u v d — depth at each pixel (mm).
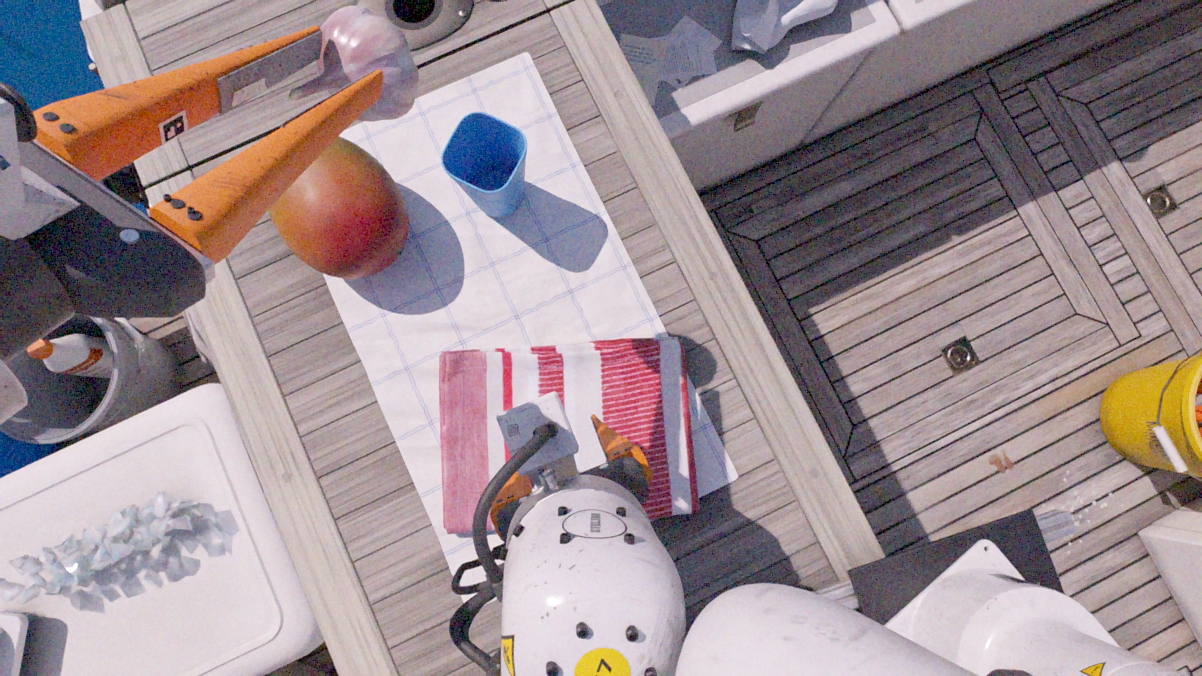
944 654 503
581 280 627
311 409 611
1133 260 1477
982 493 1404
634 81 657
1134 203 1496
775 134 1333
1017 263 1475
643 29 1031
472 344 618
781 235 1482
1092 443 1420
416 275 627
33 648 892
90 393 1411
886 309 1460
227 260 631
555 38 663
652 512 581
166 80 259
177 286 221
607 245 632
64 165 220
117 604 900
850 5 1038
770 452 606
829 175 1502
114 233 214
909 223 1488
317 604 586
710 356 619
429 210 636
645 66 1021
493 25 665
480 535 294
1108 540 1391
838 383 1436
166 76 260
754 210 1489
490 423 598
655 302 625
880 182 1503
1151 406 1275
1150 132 1521
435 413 609
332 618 585
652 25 1032
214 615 899
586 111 652
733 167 1424
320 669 1351
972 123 1522
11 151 168
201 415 937
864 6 1038
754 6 1011
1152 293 1467
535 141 646
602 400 598
